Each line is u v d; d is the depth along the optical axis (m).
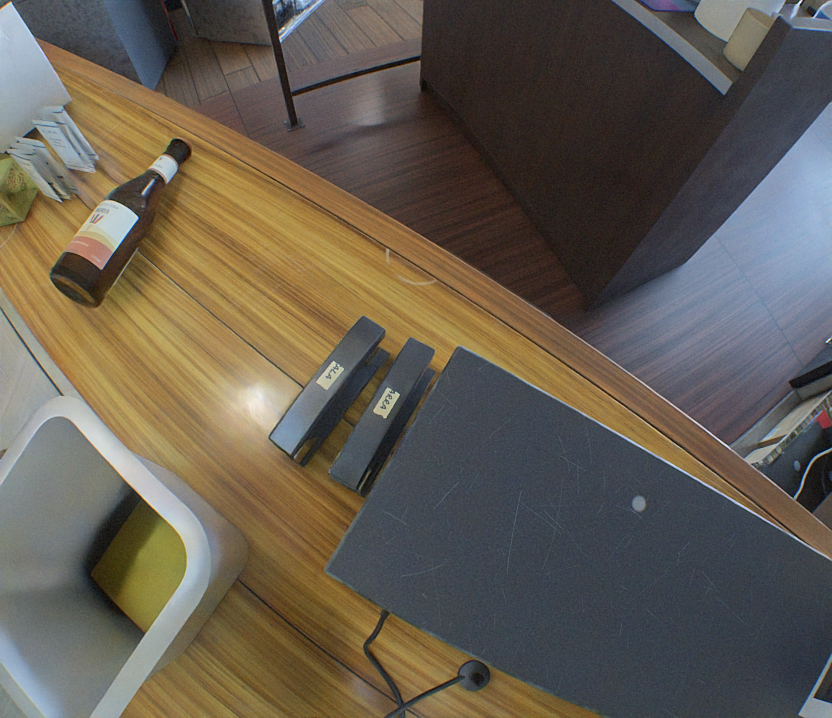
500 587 0.246
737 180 1.047
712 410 1.437
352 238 0.445
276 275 0.428
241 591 0.327
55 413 0.222
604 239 1.283
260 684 0.301
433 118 1.882
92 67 0.574
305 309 0.416
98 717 0.165
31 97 0.445
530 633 0.236
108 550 0.306
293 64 2.029
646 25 0.754
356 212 0.457
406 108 1.903
